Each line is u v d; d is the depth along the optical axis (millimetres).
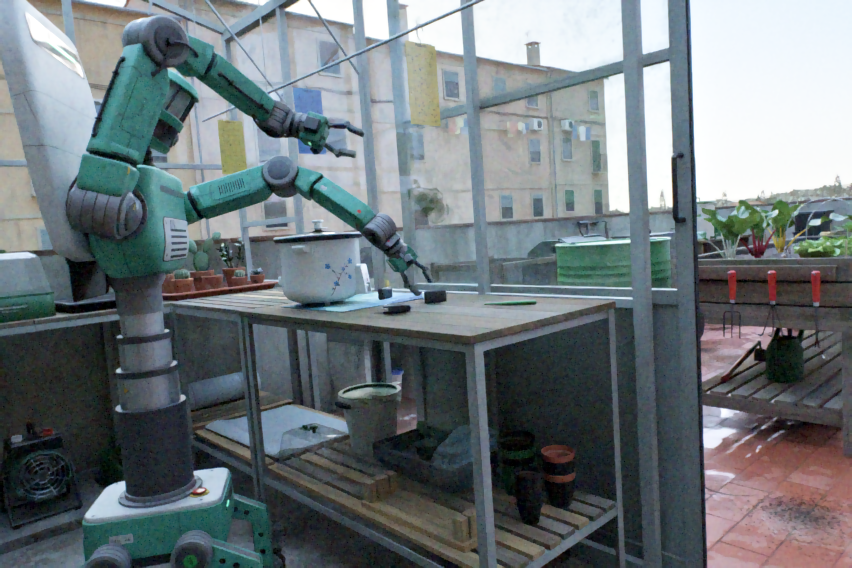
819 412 2542
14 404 2585
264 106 1487
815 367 3135
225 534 1525
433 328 1375
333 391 3639
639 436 1660
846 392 2446
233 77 1407
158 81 1263
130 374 1479
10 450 2267
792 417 2620
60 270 2688
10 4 1260
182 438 1546
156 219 1361
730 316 2742
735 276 2661
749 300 2675
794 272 2517
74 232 1323
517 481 1551
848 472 2328
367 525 2174
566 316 1473
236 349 3245
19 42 1248
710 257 3155
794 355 2882
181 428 1544
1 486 2339
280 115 1530
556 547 1478
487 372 2046
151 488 1497
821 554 1798
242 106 1473
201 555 1418
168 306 2498
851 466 2379
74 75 1535
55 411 2688
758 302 2649
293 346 2863
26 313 2205
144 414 1479
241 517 1752
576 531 1544
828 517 2006
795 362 2886
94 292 1544
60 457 2438
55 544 2197
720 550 1858
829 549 1821
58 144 1328
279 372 3419
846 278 2402
